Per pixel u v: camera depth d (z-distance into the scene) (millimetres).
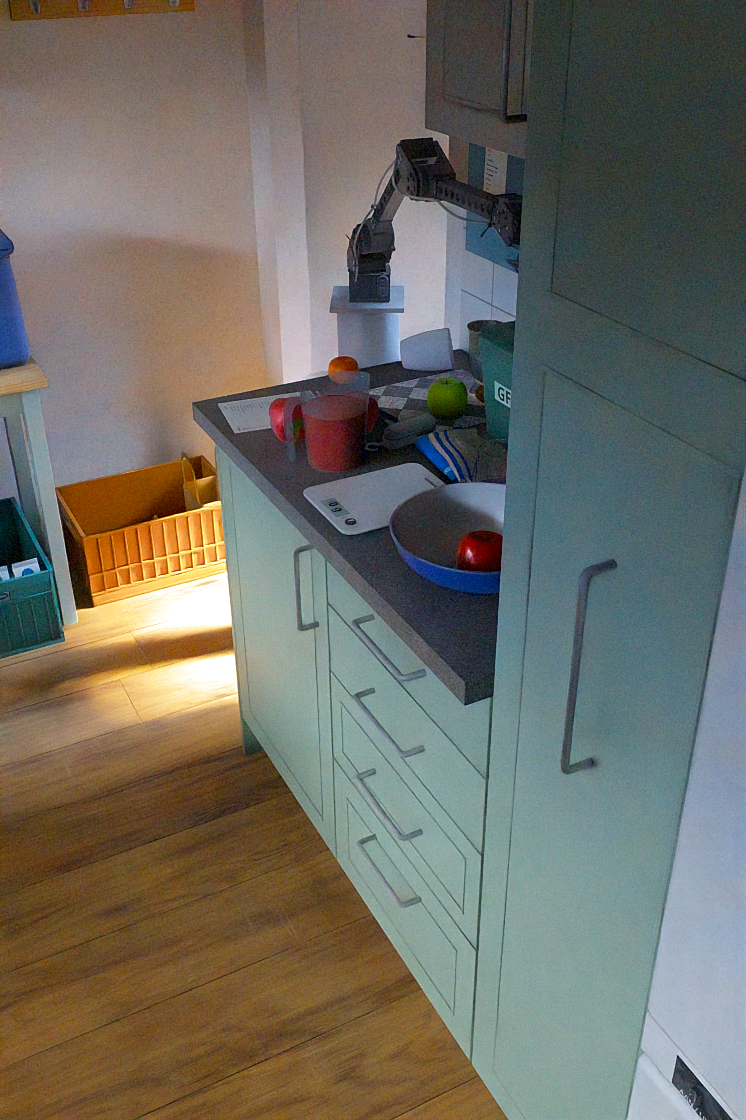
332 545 1685
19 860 2361
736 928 953
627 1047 1328
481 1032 1731
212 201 3220
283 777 2386
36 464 2863
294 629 2071
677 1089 1114
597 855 1281
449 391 2032
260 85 3030
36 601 2964
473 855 1593
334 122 3282
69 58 2874
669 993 1074
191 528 3236
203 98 3076
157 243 3201
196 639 3056
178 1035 1993
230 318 3412
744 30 805
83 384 3291
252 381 3546
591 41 954
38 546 3048
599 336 1043
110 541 3132
